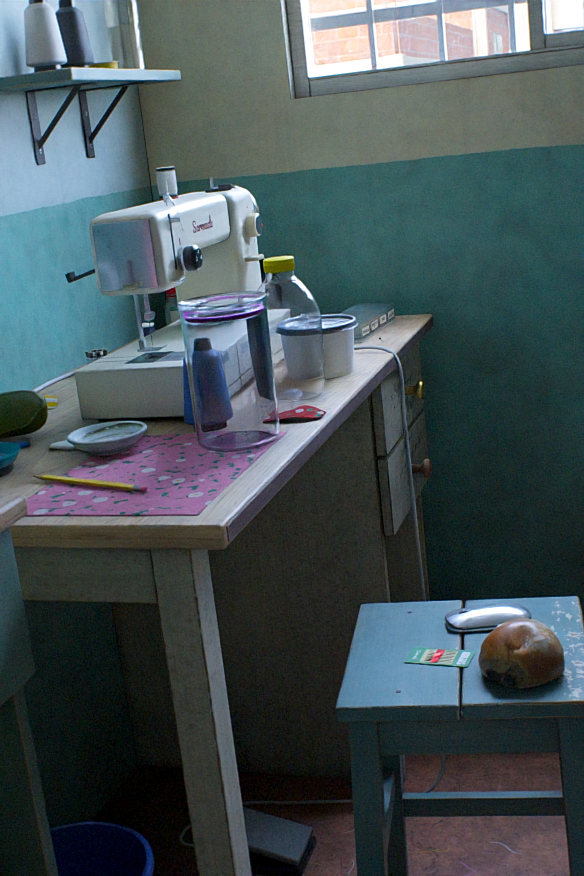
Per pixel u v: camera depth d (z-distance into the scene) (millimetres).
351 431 1844
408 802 1690
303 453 1336
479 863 1761
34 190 1857
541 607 1560
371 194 2155
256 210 1804
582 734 1328
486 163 2079
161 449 1382
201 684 1173
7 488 1295
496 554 2279
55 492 1256
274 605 1972
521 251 2102
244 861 1253
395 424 1903
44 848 1168
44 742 1845
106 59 2105
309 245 2217
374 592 1911
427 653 1462
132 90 2206
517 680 1347
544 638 1352
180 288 1760
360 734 1373
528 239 2093
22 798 1156
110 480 1278
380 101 2105
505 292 2131
